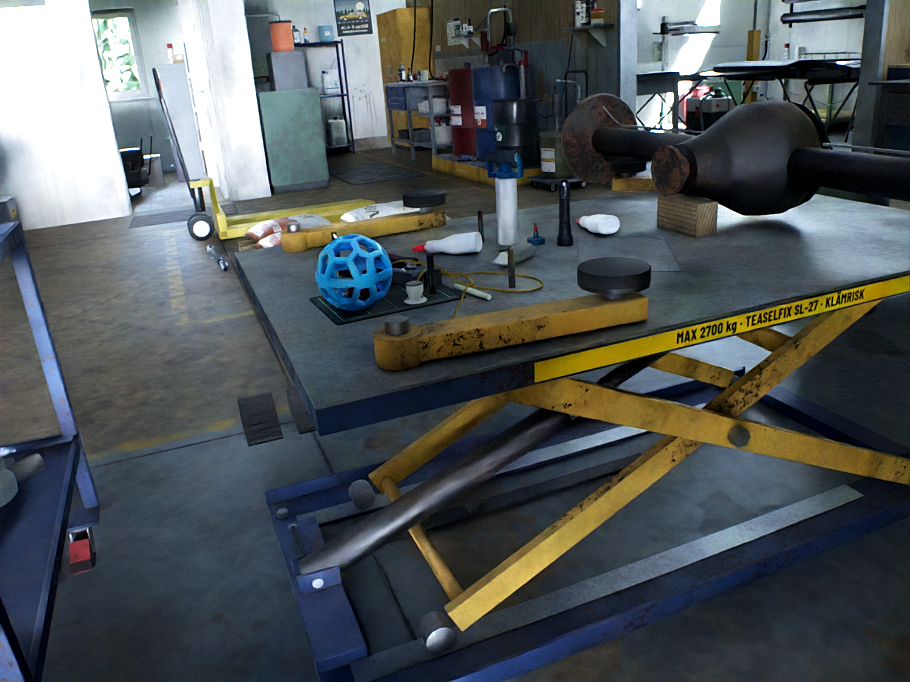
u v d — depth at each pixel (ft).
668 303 3.864
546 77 22.322
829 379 7.809
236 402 8.285
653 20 29.987
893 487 5.770
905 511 5.412
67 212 20.459
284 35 21.648
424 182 23.007
